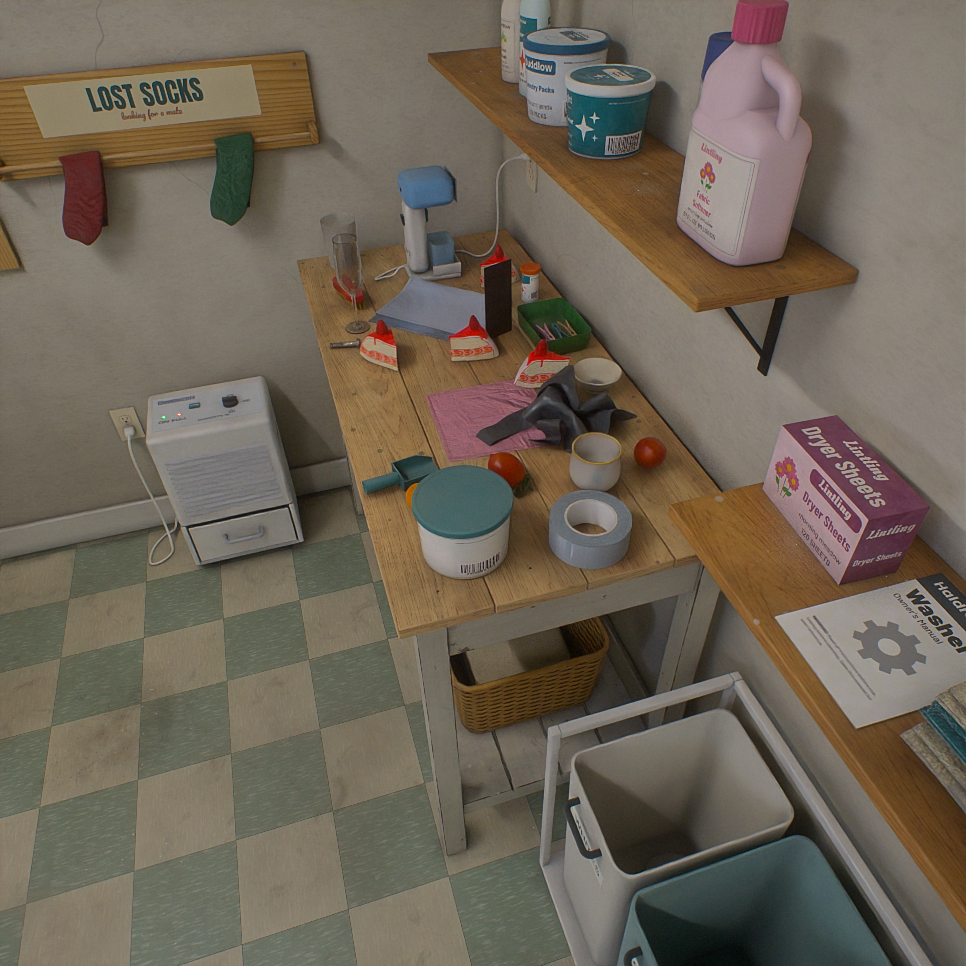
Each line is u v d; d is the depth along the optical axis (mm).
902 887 1075
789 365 1067
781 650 780
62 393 2157
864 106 840
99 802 1825
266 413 2100
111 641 2186
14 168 1704
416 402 1504
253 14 1713
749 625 820
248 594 2308
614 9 1325
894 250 843
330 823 1774
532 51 1272
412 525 1242
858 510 785
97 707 2023
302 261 1999
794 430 886
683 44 1147
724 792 1434
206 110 1791
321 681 2068
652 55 1238
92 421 2240
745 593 838
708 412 1312
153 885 1679
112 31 1656
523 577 1152
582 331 1659
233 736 1949
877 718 716
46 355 2073
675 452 1368
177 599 2299
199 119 1799
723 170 869
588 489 1260
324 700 2023
